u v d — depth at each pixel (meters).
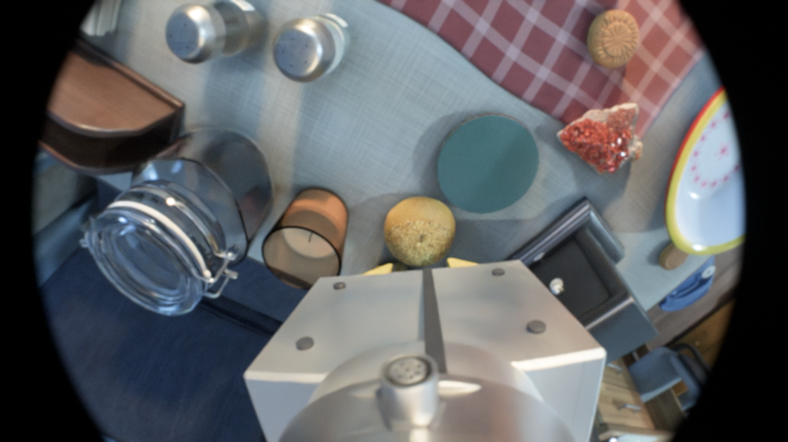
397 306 0.114
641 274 0.343
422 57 0.226
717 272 1.312
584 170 0.269
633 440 0.785
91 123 0.175
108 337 0.647
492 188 0.273
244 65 0.233
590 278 0.250
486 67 0.225
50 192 0.747
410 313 0.108
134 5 0.200
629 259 0.329
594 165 0.253
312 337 0.098
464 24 0.209
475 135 0.246
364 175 0.287
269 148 0.275
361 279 0.146
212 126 0.264
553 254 0.302
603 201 0.286
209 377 0.734
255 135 0.268
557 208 0.295
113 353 0.632
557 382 0.071
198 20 0.141
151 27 0.212
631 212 0.291
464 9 0.203
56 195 0.779
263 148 0.276
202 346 0.777
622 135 0.225
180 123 0.261
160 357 0.696
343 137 0.267
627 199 0.283
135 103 0.216
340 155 0.277
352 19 0.212
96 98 0.190
